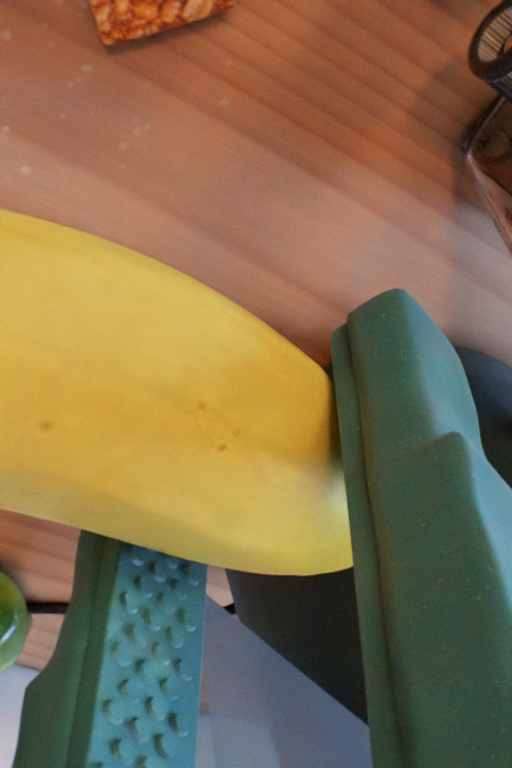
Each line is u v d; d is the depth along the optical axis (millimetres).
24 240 96
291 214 343
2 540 434
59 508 105
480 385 364
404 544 84
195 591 131
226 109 313
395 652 76
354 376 111
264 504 109
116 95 303
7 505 106
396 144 330
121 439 98
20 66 292
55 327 94
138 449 99
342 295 370
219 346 104
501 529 85
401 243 358
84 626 113
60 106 303
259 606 348
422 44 306
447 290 376
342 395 110
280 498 110
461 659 71
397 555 84
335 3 293
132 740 103
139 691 108
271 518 111
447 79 316
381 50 306
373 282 368
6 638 410
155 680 112
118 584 117
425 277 370
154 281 102
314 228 348
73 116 306
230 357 104
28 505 105
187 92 306
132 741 103
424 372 107
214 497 106
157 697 111
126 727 103
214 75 304
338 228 350
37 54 290
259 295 365
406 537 85
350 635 304
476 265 370
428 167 338
